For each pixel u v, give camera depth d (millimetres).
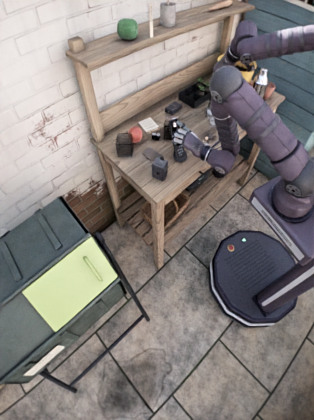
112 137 1229
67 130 1139
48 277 715
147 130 1242
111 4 908
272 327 1474
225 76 573
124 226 1937
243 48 692
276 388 1268
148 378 1337
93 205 1637
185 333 1479
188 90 1396
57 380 1150
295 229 761
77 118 1139
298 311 1520
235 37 730
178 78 1405
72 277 752
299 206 702
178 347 1433
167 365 1376
